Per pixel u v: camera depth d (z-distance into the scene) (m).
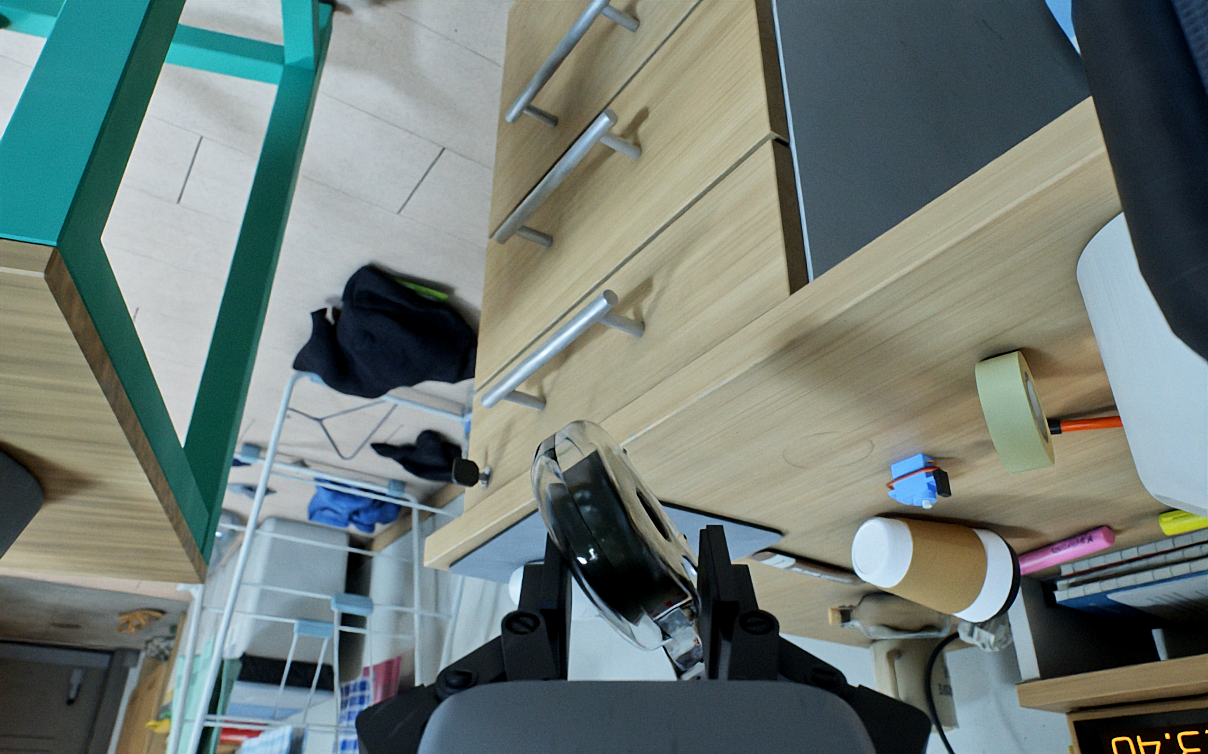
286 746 1.323
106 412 0.460
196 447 0.765
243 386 0.810
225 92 1.208
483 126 1.264
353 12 1.094
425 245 1.508
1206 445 0.275
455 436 2.180
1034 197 0.316
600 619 1.633
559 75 0.835
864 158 0.564
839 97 0.579
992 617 0.591
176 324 1.730
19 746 4.121
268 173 0.920
